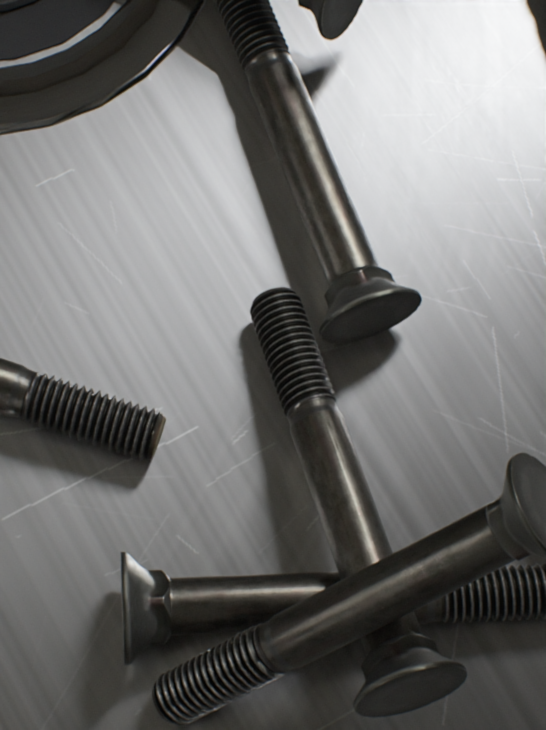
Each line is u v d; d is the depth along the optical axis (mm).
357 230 351
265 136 369
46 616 343
